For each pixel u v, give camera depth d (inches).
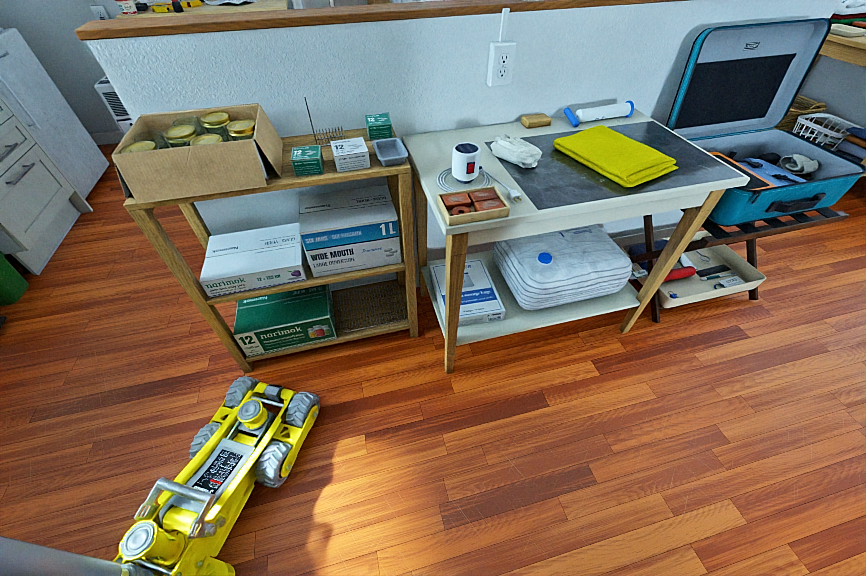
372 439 50.99
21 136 73.68
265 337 53.98
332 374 58.04
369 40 40.84
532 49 45.76
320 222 44.87
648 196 38.78
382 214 45.91
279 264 46.57
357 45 40.89
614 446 50.08
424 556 41.86
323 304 55.89
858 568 40.85
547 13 43.35
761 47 51.69
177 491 38.08
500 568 41.06
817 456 49.01
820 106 97.69
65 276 73.81
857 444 50.04
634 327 63.91
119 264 76.13
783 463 48.43
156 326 64.91
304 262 49.24
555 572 40.78
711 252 72.49
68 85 102.21
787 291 69.44
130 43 36.12
